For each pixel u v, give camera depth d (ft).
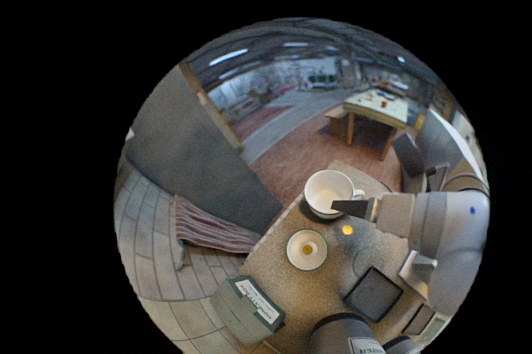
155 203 0.667
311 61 16.228
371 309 0.528
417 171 0.275
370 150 4.844
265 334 0.376
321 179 0.912
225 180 1.999
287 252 0.798
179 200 0.972
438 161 1.445
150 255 0.299
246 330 0.391
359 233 0.820
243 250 1.600
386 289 0.568
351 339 0.270
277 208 4.210
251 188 2.709
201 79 5.163
